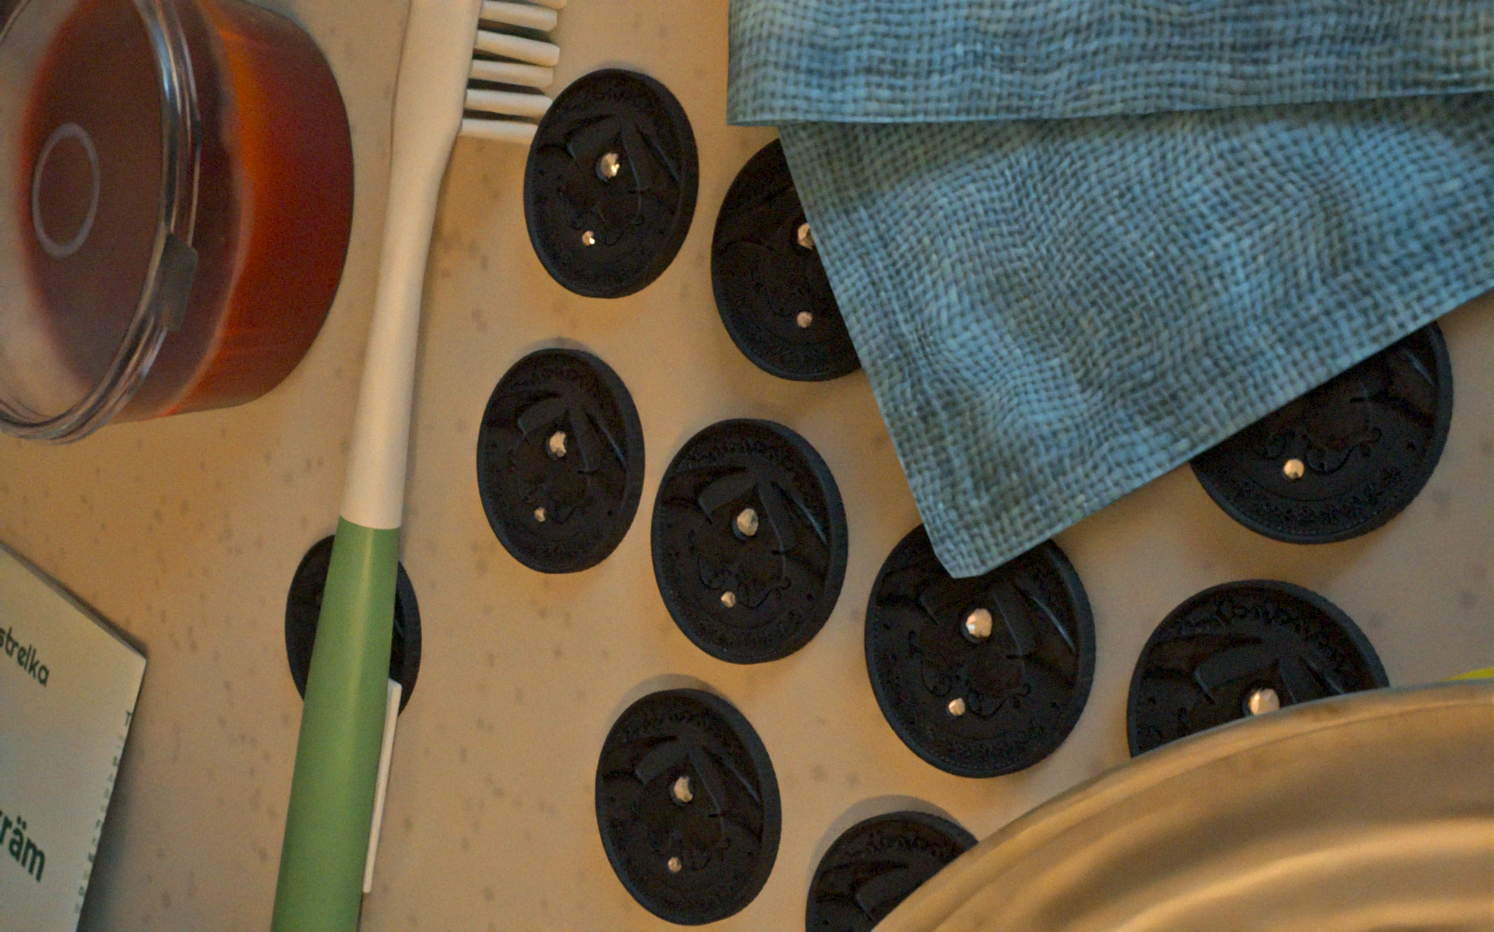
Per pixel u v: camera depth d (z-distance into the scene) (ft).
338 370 0.827
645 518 0.714
